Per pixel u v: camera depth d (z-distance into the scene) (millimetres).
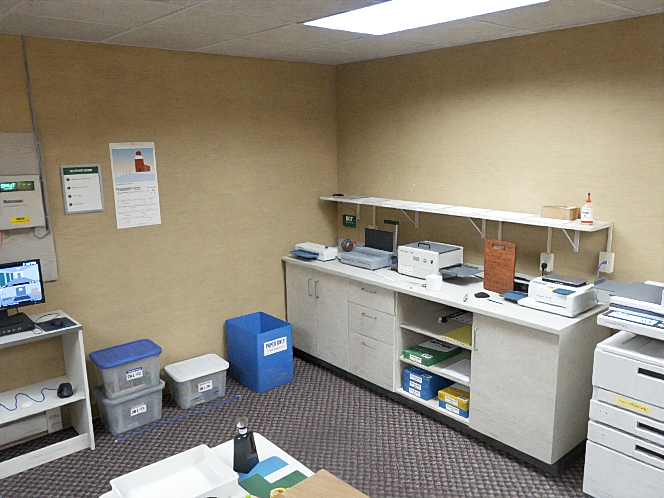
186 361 4066
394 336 3760
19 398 3290
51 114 3327
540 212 3480
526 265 3609
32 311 3419
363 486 2994
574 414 3095
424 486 2986
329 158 4796
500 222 3692
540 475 3069
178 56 3784
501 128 3599
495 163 3670
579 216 3297
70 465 3234
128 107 3615
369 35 3334
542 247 3505
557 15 2852
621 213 3115
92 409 3752
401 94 4190
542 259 3474
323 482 1428
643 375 2502
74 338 3314
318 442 3424
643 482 2568
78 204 3497
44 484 3063
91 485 3045
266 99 4292
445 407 3562
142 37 3294
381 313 3812
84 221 3540
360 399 3967
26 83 3219
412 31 3219
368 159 4557
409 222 4320
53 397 3294
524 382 3034
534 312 3073
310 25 2965
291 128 4486
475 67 3677
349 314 4072
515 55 3452
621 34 2981
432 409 3693
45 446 3437
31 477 3128
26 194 3204
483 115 3685
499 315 3061
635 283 2905
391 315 3741
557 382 2896
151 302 3918
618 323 2543
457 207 3848
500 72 3546
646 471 2550
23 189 3231
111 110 3548
